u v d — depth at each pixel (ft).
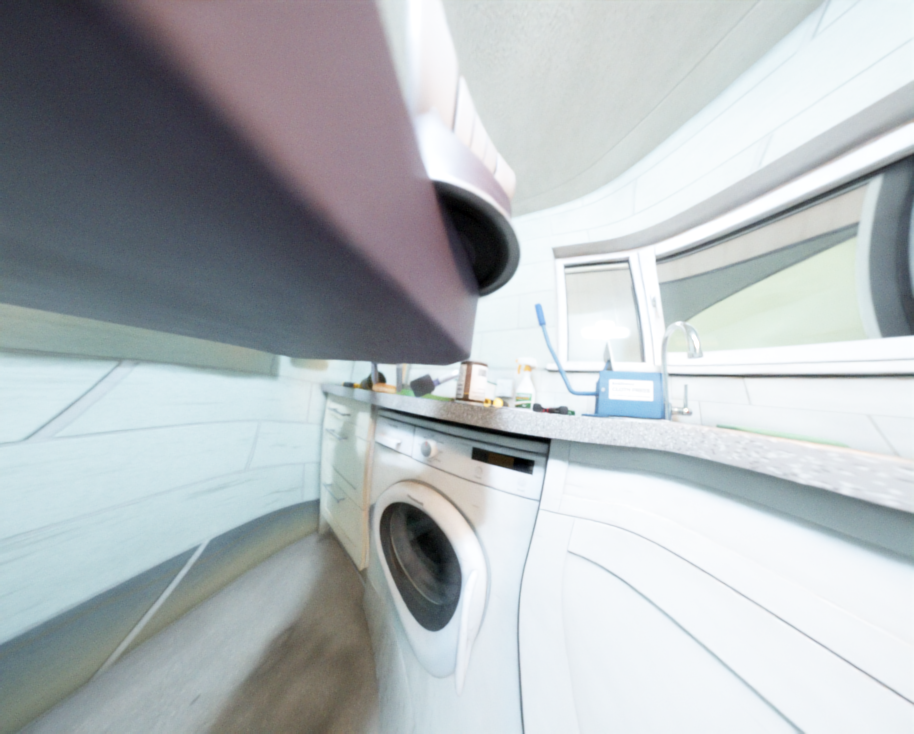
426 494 1.516
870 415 1.517
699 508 0.686
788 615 0.615
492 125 2.425
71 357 1.604
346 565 2.319
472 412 1.288
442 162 0.296
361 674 1.622
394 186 0.183
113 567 1.786
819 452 0.549
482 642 1.110
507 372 3.372
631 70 2.218
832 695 0.604
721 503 0.668
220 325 0.463
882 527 0.586
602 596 0.790
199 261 0.196
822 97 2.046
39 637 1.740
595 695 0.796
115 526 1.745
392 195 0.183
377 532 1.744
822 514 0.604
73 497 1.657
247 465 2.105
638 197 2.531
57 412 1.596
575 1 2.023
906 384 1.513
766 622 0.626
